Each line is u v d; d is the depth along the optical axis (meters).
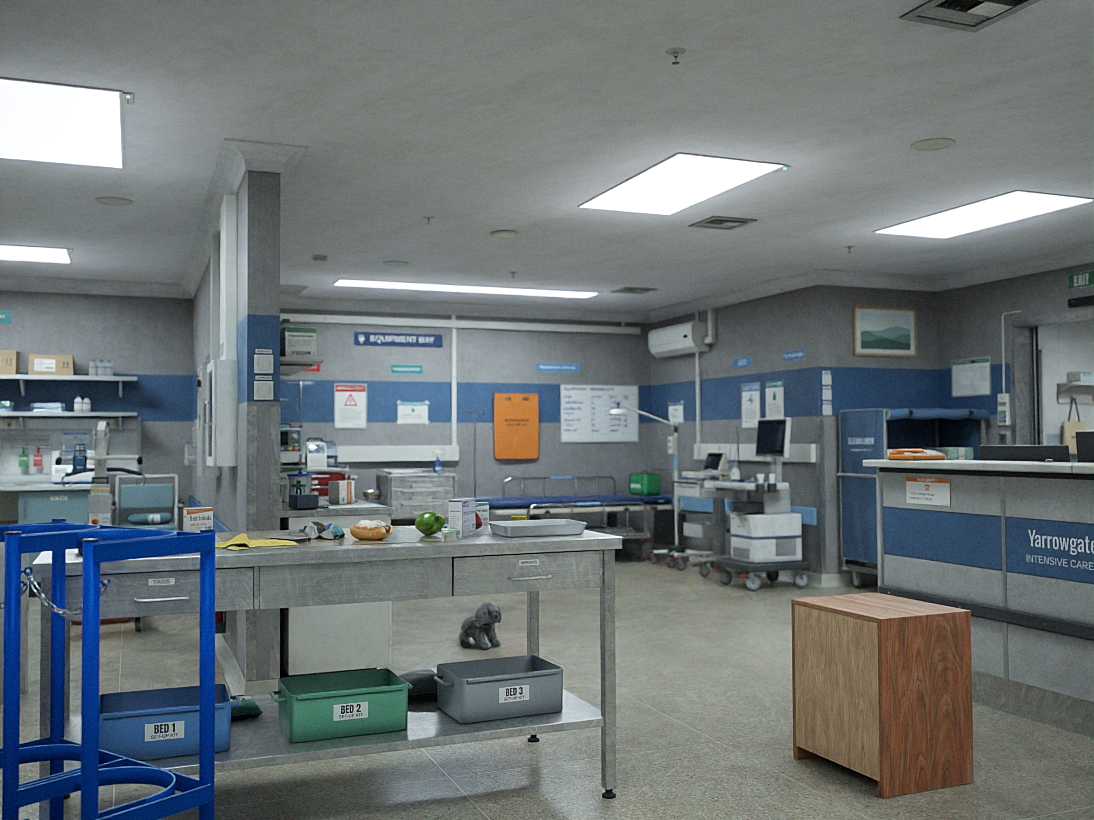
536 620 4.219
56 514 8.284
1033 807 3.422
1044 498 4.413
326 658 5.053
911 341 8.989
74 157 5.062
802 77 4.028
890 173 5.492
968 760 3.663
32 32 3.542
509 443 10.730
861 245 7.526
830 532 8.628
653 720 4.515
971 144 4.960
